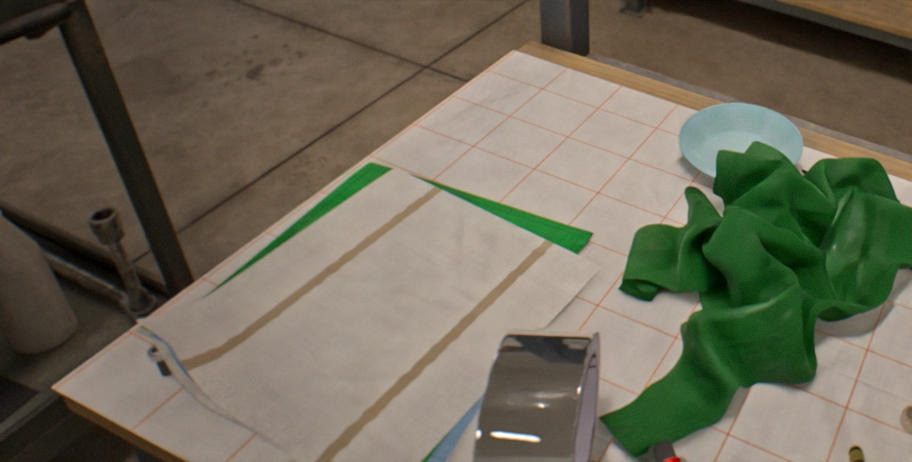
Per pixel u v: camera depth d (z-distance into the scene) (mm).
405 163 720
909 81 2558
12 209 1448
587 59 891
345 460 492
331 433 504
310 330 563
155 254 1272
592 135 781
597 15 2685
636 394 554
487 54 2424
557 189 714
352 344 557
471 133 764
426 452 500
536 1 2718
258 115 2080
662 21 2699
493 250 642
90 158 1888
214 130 2014
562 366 446
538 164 738
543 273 628
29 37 1004
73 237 1412
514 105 807
